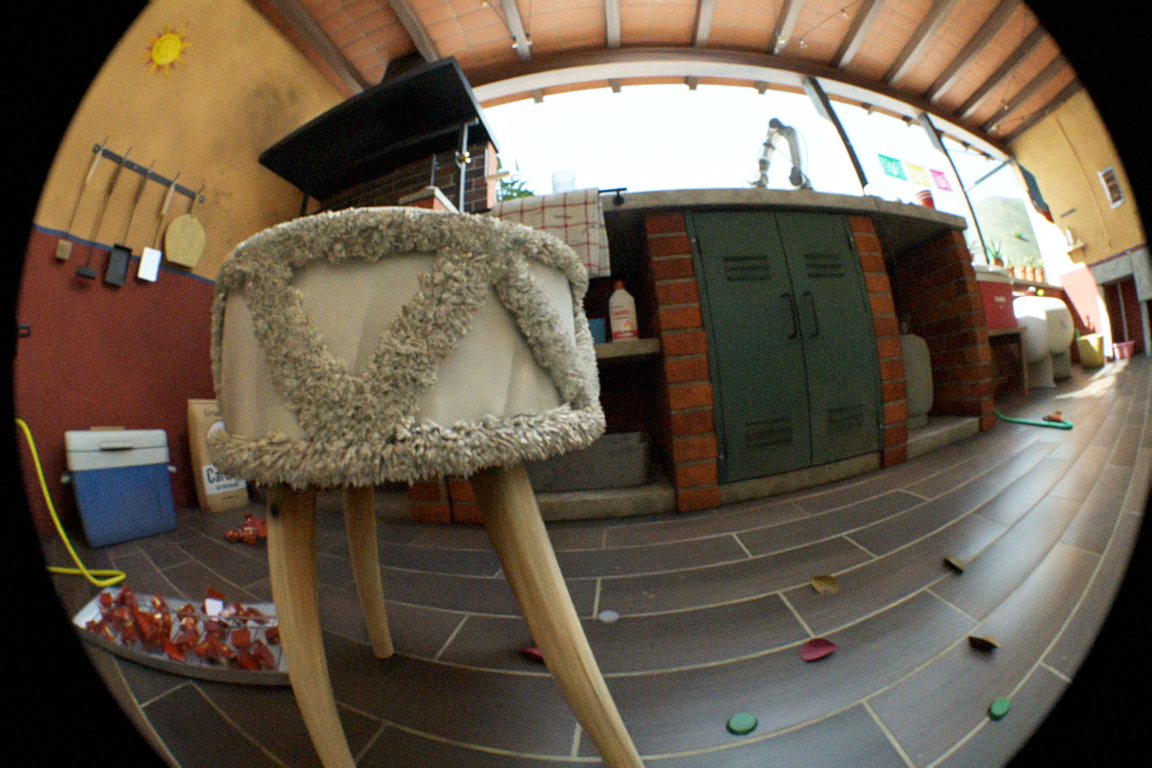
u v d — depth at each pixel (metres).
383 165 1.801
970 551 0.292
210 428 0.825
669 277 0.937
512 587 0.201
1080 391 0.492
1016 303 1.097
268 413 0.127
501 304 0.185
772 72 1.663
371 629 0.322
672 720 0.234
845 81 1.571
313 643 0.145
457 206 1.355
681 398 0.916
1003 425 0.743
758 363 0.904
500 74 1.786
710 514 0.846
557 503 0.948
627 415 1.490
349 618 0.408
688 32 1.611
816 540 0.564
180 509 0.681
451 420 0.159
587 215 0.852
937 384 1.080
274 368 0.121
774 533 0.650
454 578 0.603
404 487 1.165
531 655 0.359
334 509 1.004
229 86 0.697
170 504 0.513
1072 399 0.500
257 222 1.211
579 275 0.262
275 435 0.118
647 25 1.574
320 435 0.125
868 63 1.446
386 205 1.626
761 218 0.923
